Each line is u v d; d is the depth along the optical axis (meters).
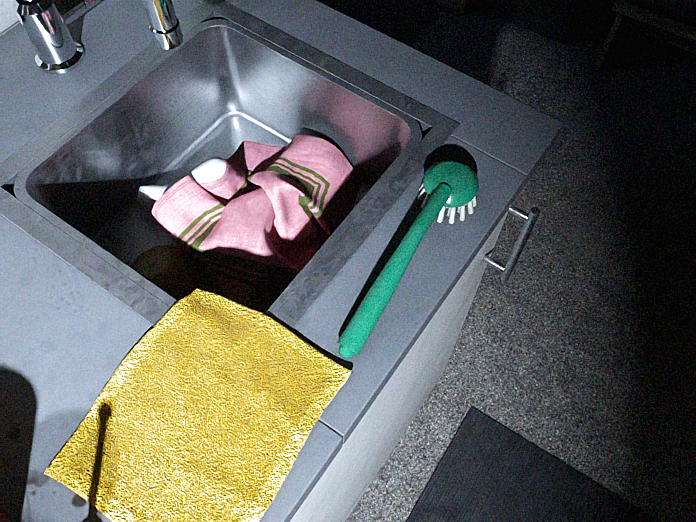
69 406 0.537
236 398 0.539
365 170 0.819
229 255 0.698
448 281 0.603
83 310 0.581
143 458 0.513
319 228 0.787
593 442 1.430
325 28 0.771
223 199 0.747
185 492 0.501
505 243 1.684
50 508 0.497
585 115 1.913
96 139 0.712
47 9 0.668
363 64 0.742
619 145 1.858
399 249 0.575
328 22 0.776
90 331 0.571
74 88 0.715
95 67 0.731
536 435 1.435
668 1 1.787
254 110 0.875
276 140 0.875
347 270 0.607
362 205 0.643
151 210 0.783
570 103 1.936
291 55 0.746
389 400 0.835
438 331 0.901
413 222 0.590
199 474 0.507
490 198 0.651
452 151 0.680
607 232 1.708
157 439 0.520
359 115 0.742
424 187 0.622
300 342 0.564
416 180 0.661
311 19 0.778
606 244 1.689
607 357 1.531
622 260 1.665
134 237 0.794
